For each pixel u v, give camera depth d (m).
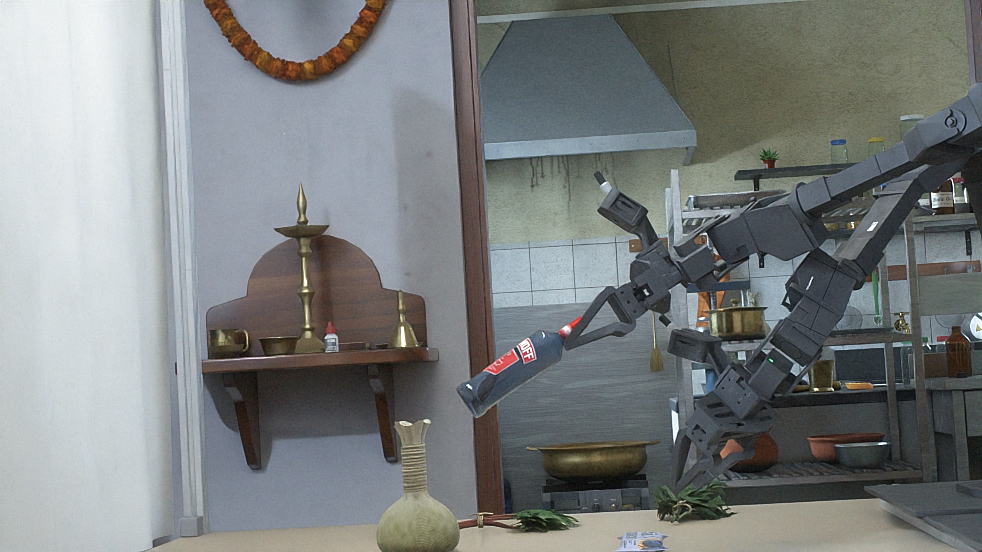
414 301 3.207
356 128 3.247
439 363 3.213
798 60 7.935
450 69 3.241
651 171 7.956
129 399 2.232
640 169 7.960
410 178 3.235
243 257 3.250
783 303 1.824
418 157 3.236
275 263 3.229
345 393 3.222
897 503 1.905
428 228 3.228
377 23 3.255
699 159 7.943
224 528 3.225
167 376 2.480
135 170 2.406
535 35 7.664
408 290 3.224
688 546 1.914
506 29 8.039
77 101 2.151
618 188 7.962
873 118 7.897
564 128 7.303
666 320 1.873
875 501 2.348
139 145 2.426
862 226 1.865
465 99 3.276
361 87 3.251
